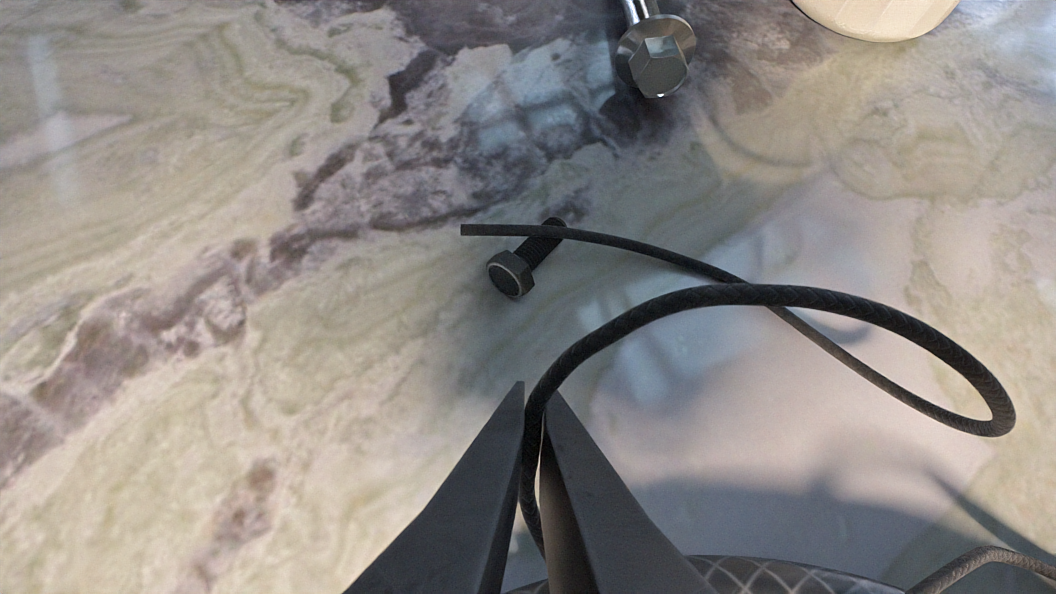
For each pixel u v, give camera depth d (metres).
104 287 0.157
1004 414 0.094
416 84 0.193
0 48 0.188
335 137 0.182
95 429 0.142
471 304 0.163
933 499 0.150
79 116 0.179
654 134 0.192
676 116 0.196
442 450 0.146
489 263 0.157
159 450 0.141
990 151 0.200
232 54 0.193
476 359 0.156
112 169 0.172
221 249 0.164
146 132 0.178
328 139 0.182
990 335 0.171
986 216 0.188
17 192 0.167
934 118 0.204
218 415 0.145
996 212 0.189
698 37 0.212
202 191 0.171
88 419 0.143
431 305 0.162
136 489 0.137
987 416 0.160
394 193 0.175
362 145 0.182
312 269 0.163
